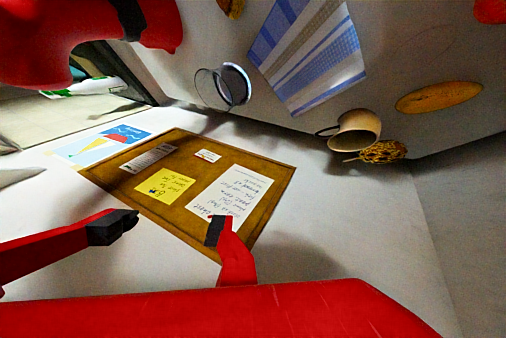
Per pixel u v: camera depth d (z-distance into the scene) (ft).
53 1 0.512
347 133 0.941
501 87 0.552
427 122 0.775
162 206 0.867
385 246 0.776
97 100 2.012
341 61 0.670
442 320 0.578
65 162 1.128
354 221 0.874
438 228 0.817
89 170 1.054
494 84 0.553
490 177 0.753
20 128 1.419
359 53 0.622
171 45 0.989
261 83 1.008
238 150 1.287
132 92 1.810
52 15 0.528
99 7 0.602
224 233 0.198
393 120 0.844
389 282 0.661
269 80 0.906
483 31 0.463
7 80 0.565
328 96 0.832
